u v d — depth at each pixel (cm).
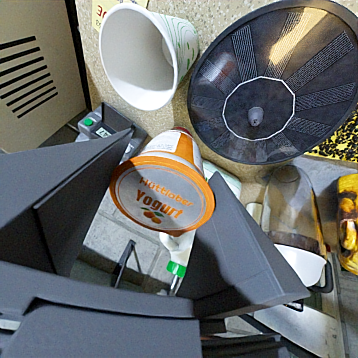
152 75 15.5
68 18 20.4
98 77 24.1
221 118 15.0
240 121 14.3
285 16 7.0
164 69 16.7
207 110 14.9
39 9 16.4
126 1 13.3
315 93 9.3
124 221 44.2
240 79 11.0
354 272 18.5
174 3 12.3
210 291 6.1
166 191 7.5
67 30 21.5
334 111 9.5
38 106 25.3
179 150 7.9
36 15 16.5
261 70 9.8
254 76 10.3
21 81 19.9
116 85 12.6
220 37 9.1
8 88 18.8
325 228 32.8
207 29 13.2
